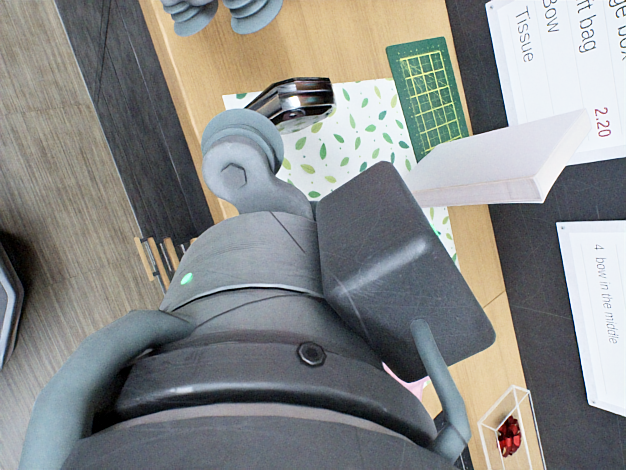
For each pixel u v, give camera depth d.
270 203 0.131
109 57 0.625
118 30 0.522
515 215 0.576
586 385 0.568
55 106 1.014
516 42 0.491
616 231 0.470
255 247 0.076
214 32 0.355
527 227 0.567
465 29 0.544
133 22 0.453
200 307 0.063
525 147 0.369
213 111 0.353
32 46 0.988
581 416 0.597
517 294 0.618
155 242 0.686
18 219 0.965
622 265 0.477
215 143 0.123
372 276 0.059
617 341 0.511
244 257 0.074
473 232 0.583
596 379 0.552
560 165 0.343
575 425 0.610
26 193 0.975
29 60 0.984
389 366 0.071
